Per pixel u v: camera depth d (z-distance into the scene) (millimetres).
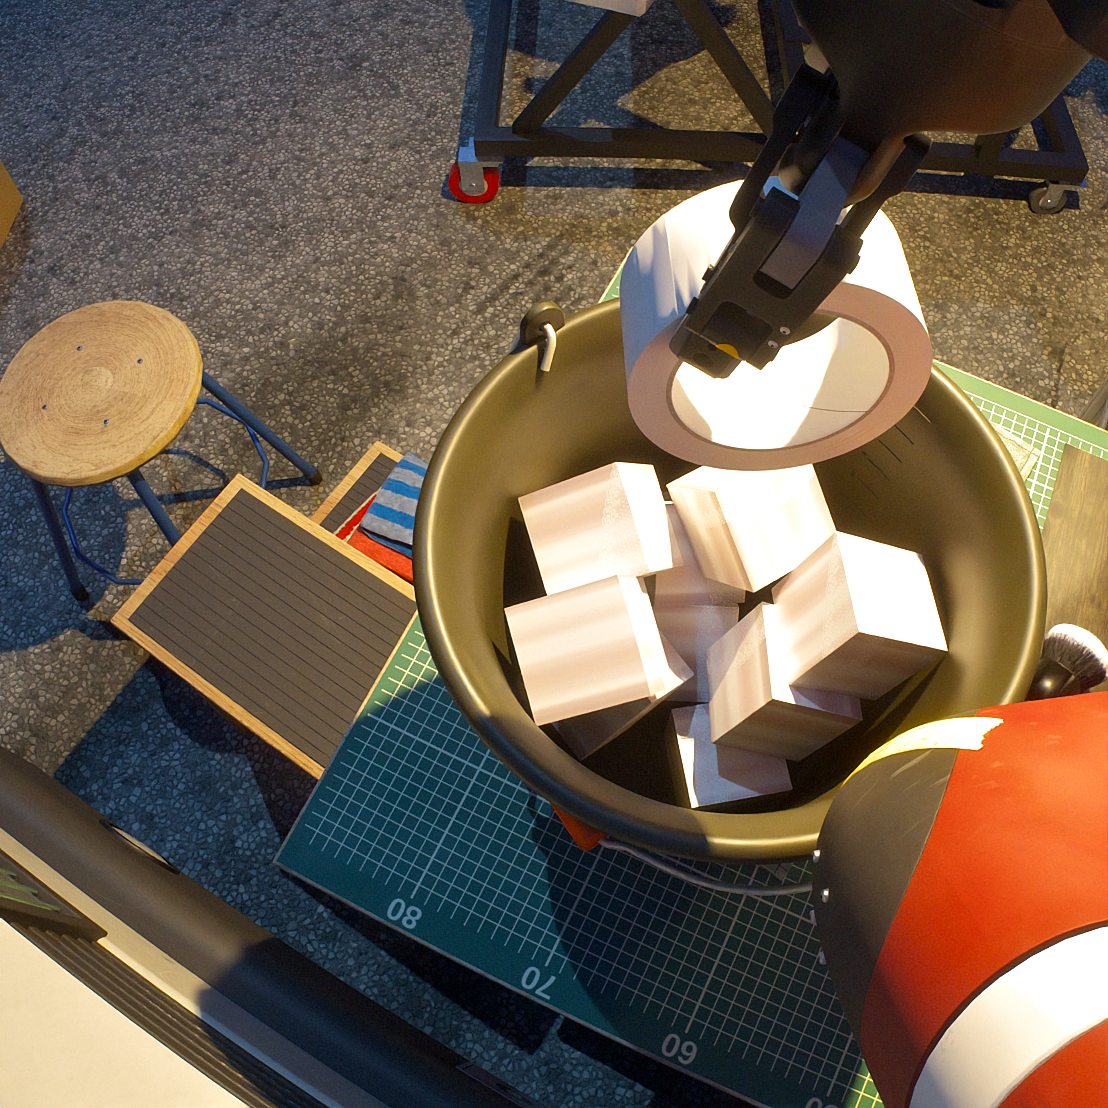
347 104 2164
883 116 217
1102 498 780
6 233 2019
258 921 1416
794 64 1951
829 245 221
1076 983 219
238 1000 821
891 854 307
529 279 1924
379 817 683
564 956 641
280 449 1602
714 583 643
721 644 621
